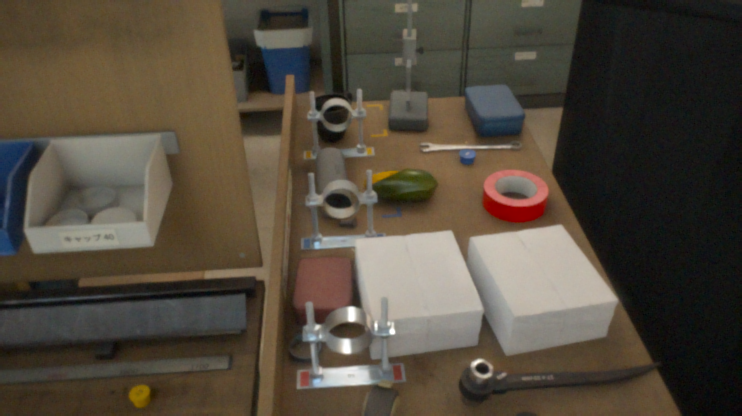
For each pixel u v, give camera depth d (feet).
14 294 3.318
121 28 2.647
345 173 4.106
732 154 3.981
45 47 2.672
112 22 2.630
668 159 4.192
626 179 4.411
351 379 2.978
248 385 2.930
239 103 9.981
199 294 3.333
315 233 3.717
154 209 2.759
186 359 3.049
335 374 3.003
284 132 4.312
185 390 2.914
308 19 10.327
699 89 3.866
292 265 3.632
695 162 4.118
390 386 2.671
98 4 2.583
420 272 3.187
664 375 5.174
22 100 2.804
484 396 2.754
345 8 9.665
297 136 4.785
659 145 4.170
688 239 4.431
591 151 4.422
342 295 3.203
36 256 3.319
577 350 3.102
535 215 3.905
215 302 3.217
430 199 4.116
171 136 2.937
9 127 2.876
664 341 4.993
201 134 2.965
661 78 3.937
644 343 5.097
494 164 4.431
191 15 2.636
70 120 2.877
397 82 10.449
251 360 3.046
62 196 2.963
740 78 3.727
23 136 2.907
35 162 2.899
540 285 3.095
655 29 3.802
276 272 3.199
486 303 3.249
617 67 4.029
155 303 3.205
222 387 2.924
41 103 2.818
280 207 3.634
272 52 9.721
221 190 3.157
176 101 2.858
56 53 2.690
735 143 3.937
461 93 10.680
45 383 2.960
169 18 2.637
